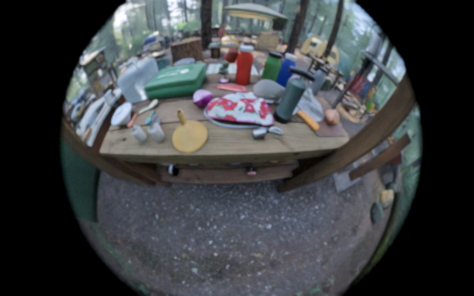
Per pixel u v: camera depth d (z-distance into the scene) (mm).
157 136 302
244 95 488
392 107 95
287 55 417
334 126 470
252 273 568
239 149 347
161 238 648
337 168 390
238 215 903
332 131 446
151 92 396
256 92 450
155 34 4194
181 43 1750
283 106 365
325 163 475
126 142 306
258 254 696
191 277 458
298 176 725
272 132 395
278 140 379
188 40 1882
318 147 384
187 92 440
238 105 351
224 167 927
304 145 381
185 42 1773
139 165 540
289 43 3386
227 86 505
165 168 851
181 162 413
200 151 330
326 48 2692
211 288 406
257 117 375
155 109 408
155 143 324
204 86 512
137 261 344
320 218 886
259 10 2389
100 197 568
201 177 860
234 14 3507
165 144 327
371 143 211
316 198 1018
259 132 352
